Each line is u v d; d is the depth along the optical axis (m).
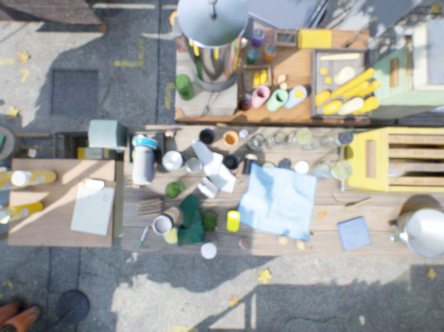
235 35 0.410
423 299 1.547
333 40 0.823
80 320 1.520
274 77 0.818
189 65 0.682
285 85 0.800
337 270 1.556
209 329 1.541
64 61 1.616
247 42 0.823
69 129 1.596
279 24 1.326
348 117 0.777
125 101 1.604
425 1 1.631
